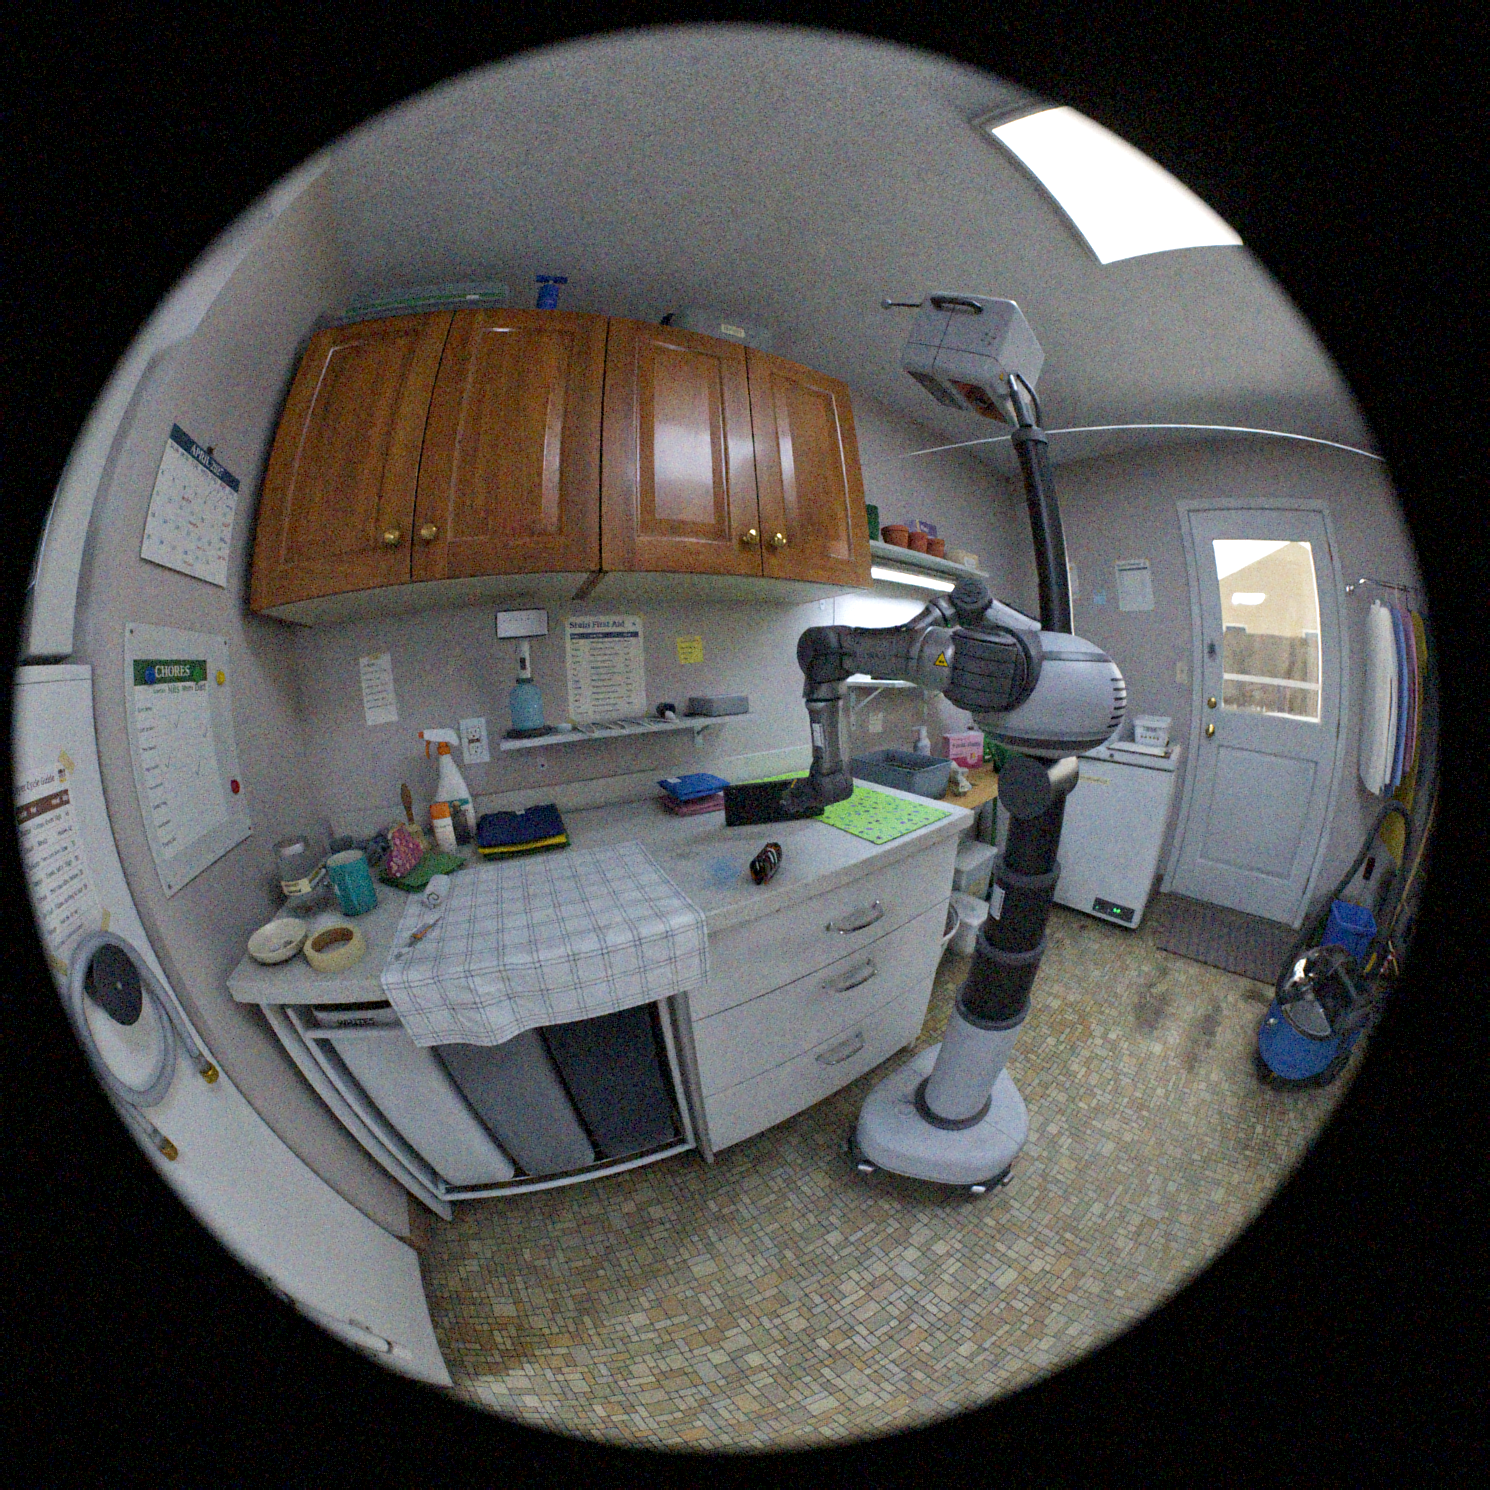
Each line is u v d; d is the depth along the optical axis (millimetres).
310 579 516
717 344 821
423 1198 410
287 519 465
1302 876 656
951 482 1773
